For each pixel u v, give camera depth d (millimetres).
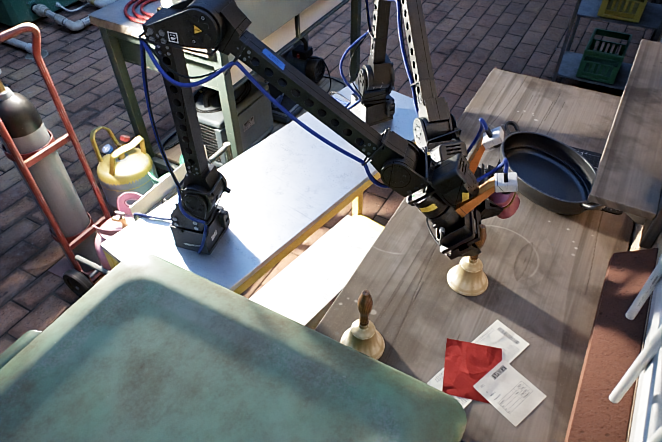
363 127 902
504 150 1360
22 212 2503
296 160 1443
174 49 887
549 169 1330
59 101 1766
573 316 1026
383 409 713
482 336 996
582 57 2985
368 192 2573
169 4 1791
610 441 670
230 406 721
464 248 973
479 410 894
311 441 685
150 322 820
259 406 720
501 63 3447
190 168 1065
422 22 1097
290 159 1446
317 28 3854
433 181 908
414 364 957
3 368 781
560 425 875
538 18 3907
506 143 1357
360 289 1079
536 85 1631
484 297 1061
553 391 917
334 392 733
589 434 693
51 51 3641
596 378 753
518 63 3443
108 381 751
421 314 1034
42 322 2059
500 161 1322
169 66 906
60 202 1960
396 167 899
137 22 1957
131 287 865
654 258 872
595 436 686
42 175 1863
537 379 933
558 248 1152
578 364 953
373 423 701
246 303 855
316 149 1477
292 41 2257
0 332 2030
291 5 2113
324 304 1705
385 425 699
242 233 1247
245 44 834
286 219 1279
